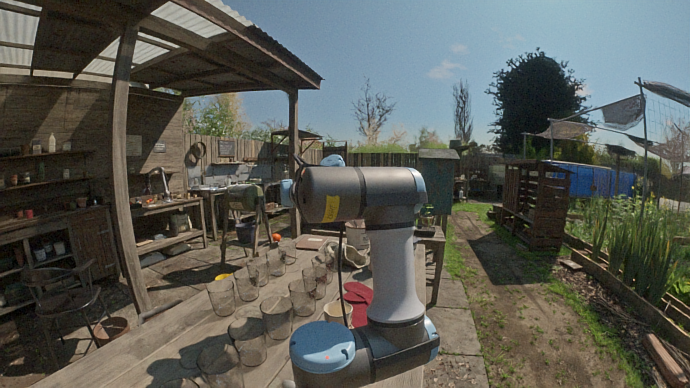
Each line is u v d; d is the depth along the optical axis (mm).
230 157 4708
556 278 2116
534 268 2458
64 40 783
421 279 869
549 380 894
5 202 833
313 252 1178
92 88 1771
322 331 299
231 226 4705
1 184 742
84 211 1597
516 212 3670
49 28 549
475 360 1233
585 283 1847
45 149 1311
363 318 633
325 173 289
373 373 272
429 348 299
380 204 301
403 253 314
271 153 6114
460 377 1115
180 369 384
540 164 2752
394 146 12798
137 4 813
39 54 746
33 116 1061
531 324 1471
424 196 325
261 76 1953
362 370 267
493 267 2625
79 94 1618
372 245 333
